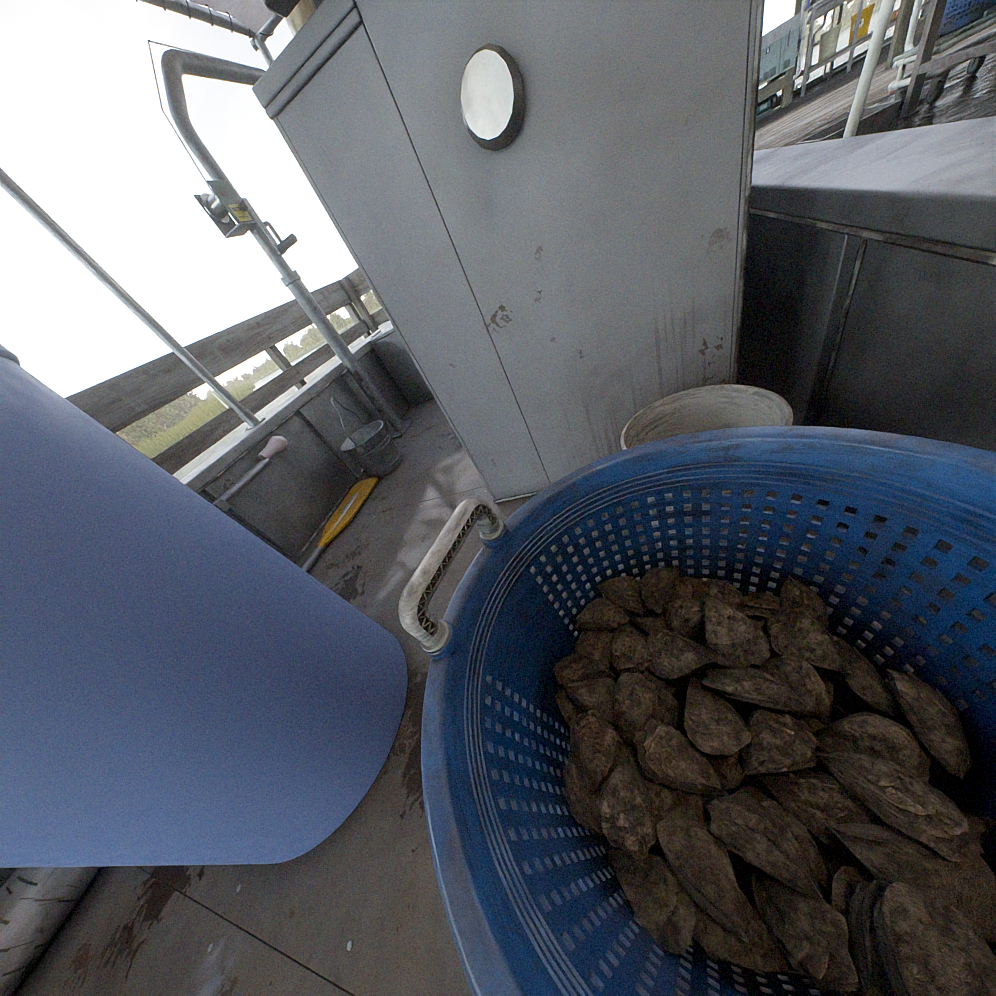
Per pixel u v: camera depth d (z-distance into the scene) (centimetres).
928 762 25.6
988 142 33.8
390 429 188.6
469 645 30.3
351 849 53.6
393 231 57.9
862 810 25.6
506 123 43.6
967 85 200.5
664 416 64.3
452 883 17.5
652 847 40.1
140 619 34.8
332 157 52.2
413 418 202.0
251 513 119.8
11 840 31.4
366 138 50.1
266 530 123.6
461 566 89.9
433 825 19.6
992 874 21.4
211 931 53.8
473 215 54.6
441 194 53.3
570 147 47.4
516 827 24.0
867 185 39.4
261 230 132.7
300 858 55.8
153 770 36.1
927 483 23.3
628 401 73.4
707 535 40.0
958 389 34.4
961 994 17.1
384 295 65.6
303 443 146.1
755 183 63.9
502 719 31.4
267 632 46.2
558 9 39.6
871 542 28.4
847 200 41.8
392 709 63.9
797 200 51.6
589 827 31.1
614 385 71.3
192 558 40.8
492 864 19.1
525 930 17.1
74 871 65.2
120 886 66.2
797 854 24.3
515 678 36.2
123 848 37.9
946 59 179.7
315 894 51.3
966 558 23.1
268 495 128.5
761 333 76.2
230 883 57.8
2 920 58.8
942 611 25.8
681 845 27.0
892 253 39.2
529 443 85.9
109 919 62.4
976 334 31.8
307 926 48.9
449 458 140.8
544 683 41.9
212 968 50.3
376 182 53.5
